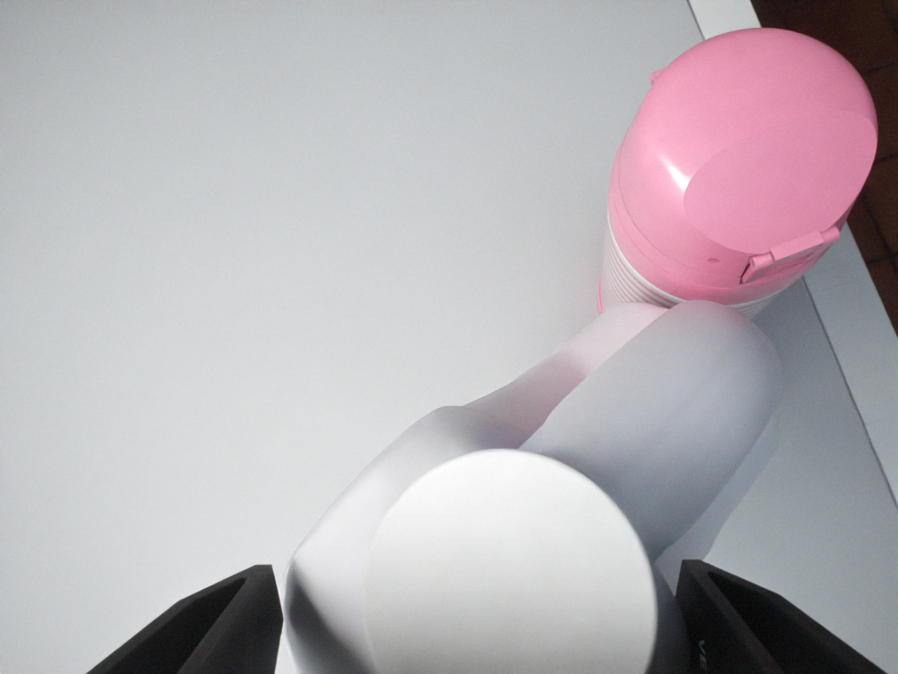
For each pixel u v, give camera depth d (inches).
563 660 3.02
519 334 14.15
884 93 44.37
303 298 15.24
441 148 15.26
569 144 14.70
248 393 15.07
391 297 14.84
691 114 6.58
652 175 6.76
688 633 4.44
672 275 7.77
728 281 7.45
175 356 15.58
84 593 14.95
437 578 3.18
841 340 13.06
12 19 18.35
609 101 14.71
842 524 12.38
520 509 3.17
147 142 16.80
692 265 7.36
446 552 3.20
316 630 4.36
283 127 16.14
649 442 3.99
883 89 44.43
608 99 14.72
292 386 14.90
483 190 14.89
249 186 16.03
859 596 12.12
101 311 16.17
